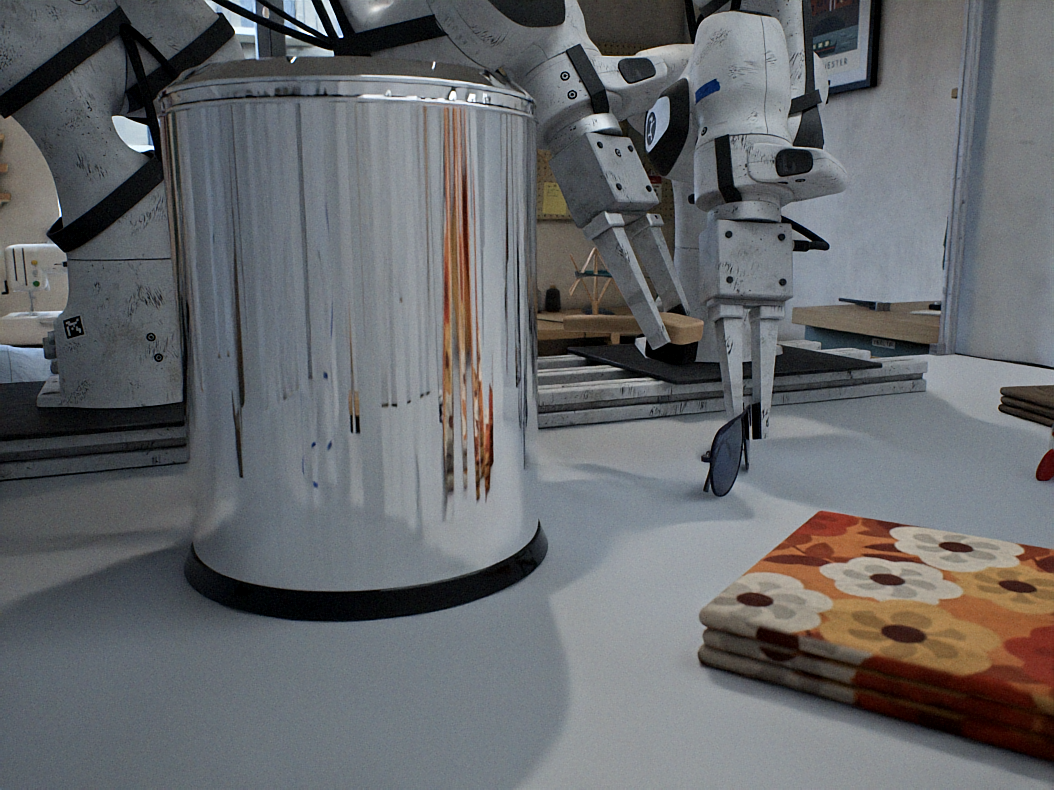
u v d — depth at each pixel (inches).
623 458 34.01
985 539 21.65
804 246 32.82
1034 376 51.31
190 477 22.09
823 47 114.71
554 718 16.18
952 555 20.63
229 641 19.25
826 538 21.79
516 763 14.83
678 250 45.92
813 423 39.71
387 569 20.35
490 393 21.05
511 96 20.63
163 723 16.09
